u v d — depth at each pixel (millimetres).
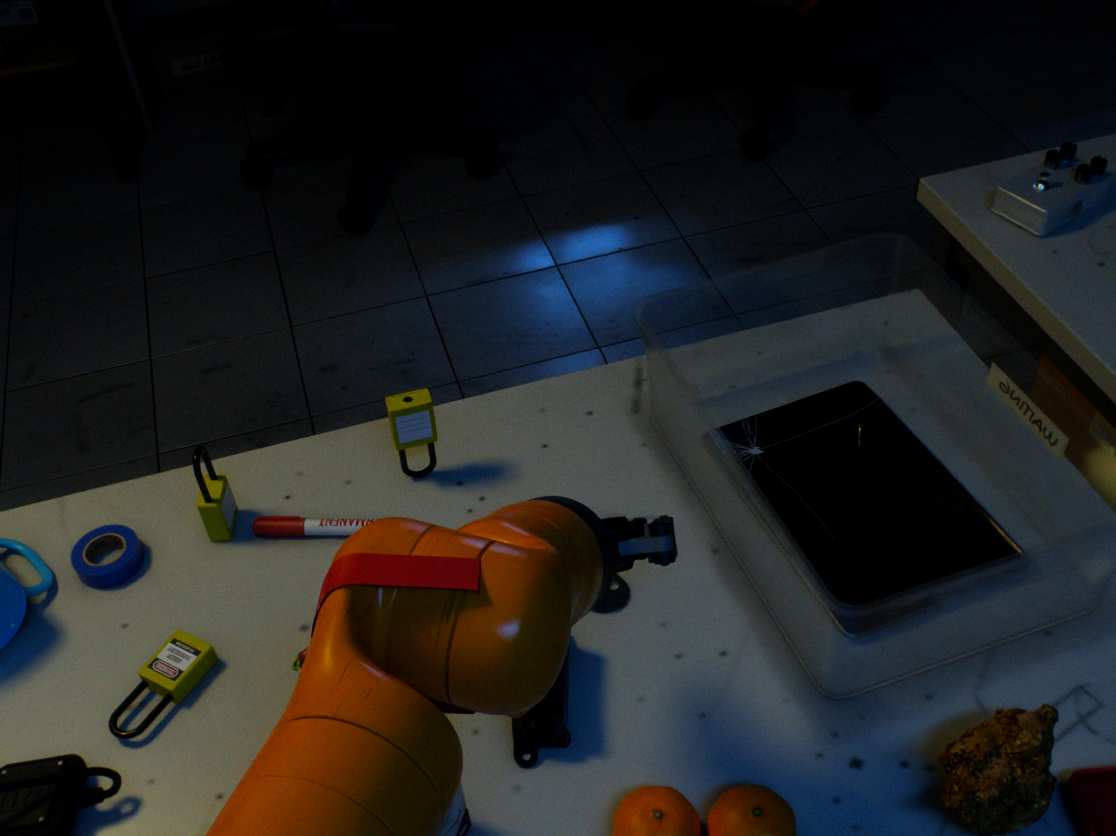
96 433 2340
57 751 895
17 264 2783
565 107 3137
